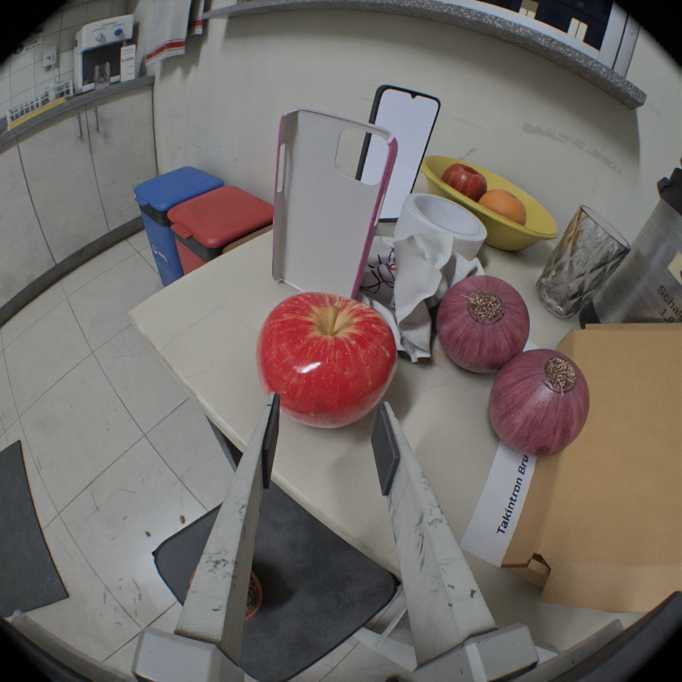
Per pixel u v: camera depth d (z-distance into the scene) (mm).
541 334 293
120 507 680
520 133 395
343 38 438
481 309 192
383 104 229
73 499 636
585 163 347
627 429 149
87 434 778
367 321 160
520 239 348
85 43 478
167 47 563
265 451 88
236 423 183
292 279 258
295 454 179
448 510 171
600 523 115
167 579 308
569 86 273
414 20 339
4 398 716
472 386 233
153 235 958
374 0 282
